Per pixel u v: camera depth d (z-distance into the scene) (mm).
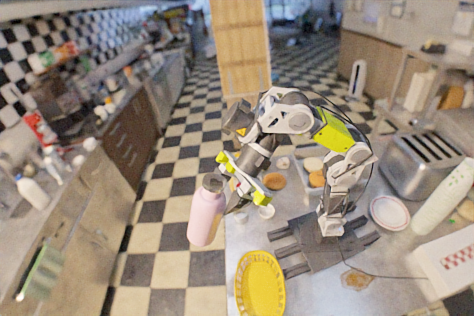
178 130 3112
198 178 2237
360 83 2919
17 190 1126
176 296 1303
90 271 1168
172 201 2025
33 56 1396
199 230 403
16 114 1243
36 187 941
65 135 1548
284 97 349
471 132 708
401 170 690
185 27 6019
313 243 606
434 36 1610
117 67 2866
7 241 817
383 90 2682
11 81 1194
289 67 4814
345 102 3122
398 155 702
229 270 621
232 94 2072
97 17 2347
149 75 2681
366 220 643
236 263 637
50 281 814
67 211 1112
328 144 347
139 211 1970
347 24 3203
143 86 2533
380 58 2588
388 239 598
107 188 1553
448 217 593
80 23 2013
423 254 493
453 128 777
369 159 351
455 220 575
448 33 1441
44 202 986
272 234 677
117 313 1215
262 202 347
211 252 1553
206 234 411
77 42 1851
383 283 497
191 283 1371
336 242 585
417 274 486
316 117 339
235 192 368
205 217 375
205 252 1559
